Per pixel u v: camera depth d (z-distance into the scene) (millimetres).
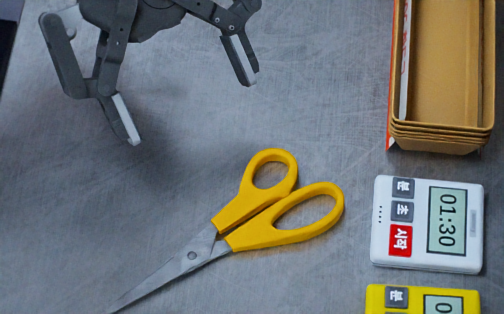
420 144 976
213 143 998
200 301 931
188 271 936
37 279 937
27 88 1019
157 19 901
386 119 1012
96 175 981
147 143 996
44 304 927
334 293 937
